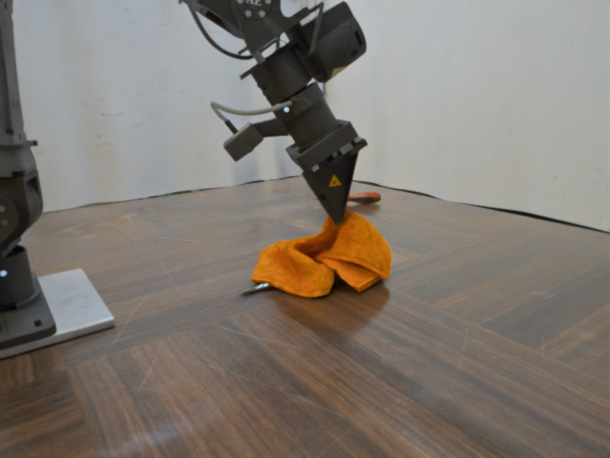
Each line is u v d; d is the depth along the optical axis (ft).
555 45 2.522
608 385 1.171
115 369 1.294
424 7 3.162
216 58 3.621
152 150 3.541
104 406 1.139
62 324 1.488
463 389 1.169
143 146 3.485
